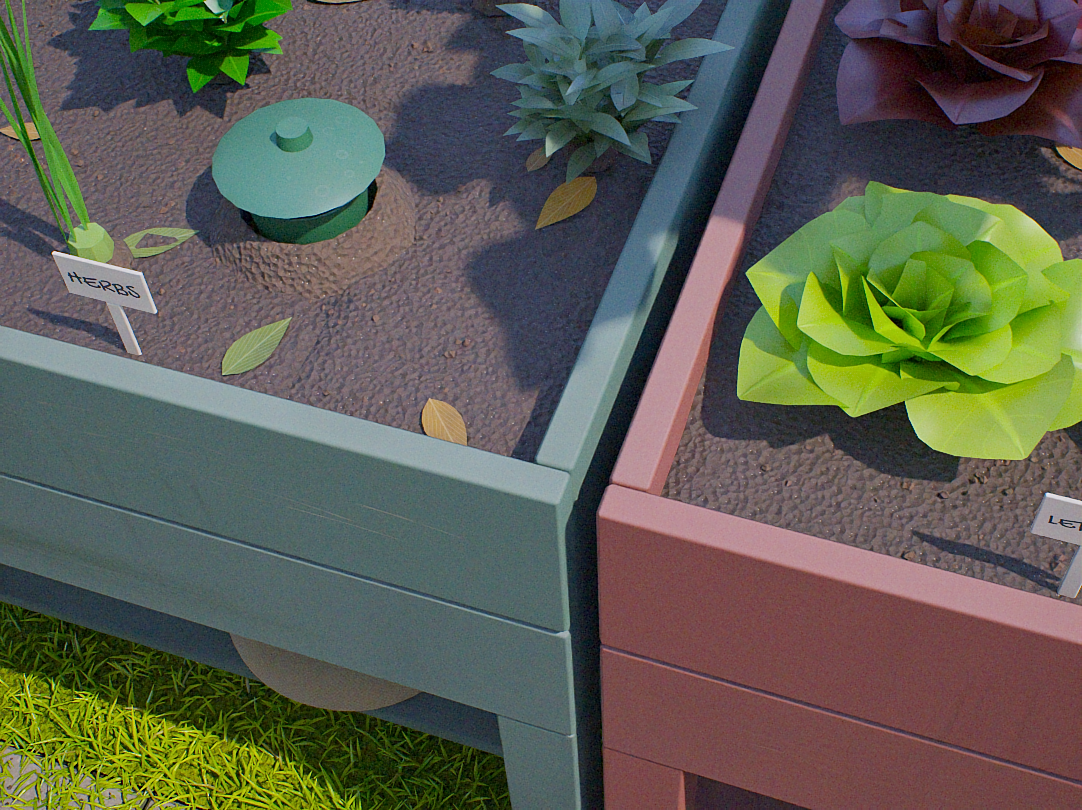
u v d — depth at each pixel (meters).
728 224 0.908
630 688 0.933
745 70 1.045
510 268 0.943
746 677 0.869
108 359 0.863
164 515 0.964
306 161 0.910
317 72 1.068
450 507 0.828
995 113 0.924
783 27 1.022
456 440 0.859
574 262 0.942
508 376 0.887
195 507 0.939
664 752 0.992
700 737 0.955
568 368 0.889
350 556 0.920
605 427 0.861
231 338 0.917
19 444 0.954
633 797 1.073
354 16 1.104
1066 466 0.829
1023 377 0.790
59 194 0.901
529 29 0.920
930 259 0.833
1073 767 0.822
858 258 0.843
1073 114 0.932
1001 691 0.784
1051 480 0.827
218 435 0.854
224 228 0.952
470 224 0.969
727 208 0.916
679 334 0.855
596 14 0.909
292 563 0.956
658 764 1.014
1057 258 0.855
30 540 1.076
